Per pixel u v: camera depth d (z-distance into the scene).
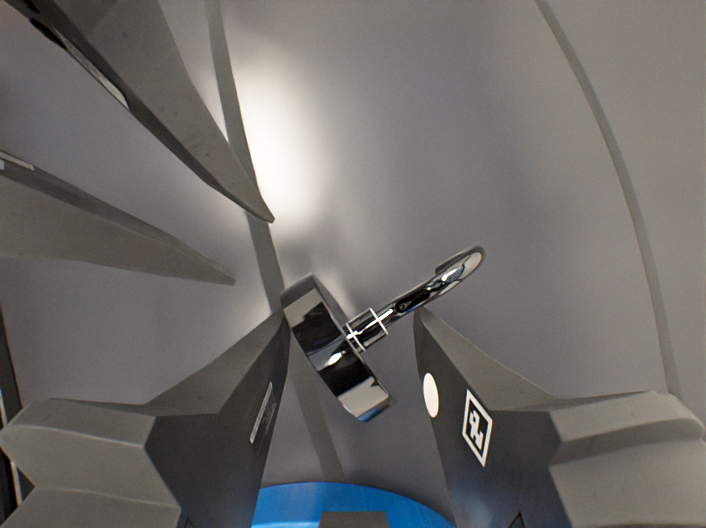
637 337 0.254
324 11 0.279
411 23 0.278
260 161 0.266
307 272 0.258
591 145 0.269
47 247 0.059
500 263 0.259
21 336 0.252
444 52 0.275
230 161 0.079
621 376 0.251
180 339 0.253
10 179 0.051
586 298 0.257
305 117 0.269
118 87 0.069
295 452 0.246
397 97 0.271
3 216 0.052
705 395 0.248
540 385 0.251
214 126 0.074
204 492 0.062
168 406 0.070
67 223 0.060
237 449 0.079
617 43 0.280
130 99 0.070
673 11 0.284
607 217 0.263
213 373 0.084
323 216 0.262
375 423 0.249
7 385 0.239
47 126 0.270
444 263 0.137
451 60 0.274
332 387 0.098
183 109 0.069
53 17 0.055
